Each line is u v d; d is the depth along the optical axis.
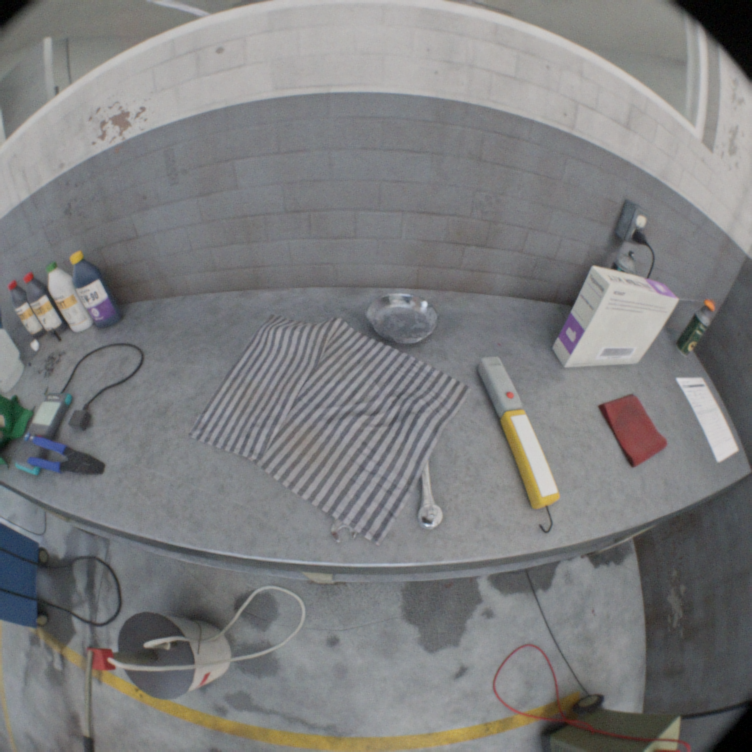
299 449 0.470
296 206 0.588
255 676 0.836
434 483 0.434
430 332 0.573
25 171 0.351
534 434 0.446
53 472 0.418
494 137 0.437
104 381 0.564
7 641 0.540
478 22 0.240
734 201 0.267
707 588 0.471
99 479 0.422
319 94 0.397
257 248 0.667
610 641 0.773
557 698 0.665
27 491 0.383
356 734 0.689
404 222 0.613
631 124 0.304
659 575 0.800
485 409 0.513
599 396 0.527
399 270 0.711
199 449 0.468
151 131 0.407
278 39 0.296
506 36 0.251
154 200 0.539
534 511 0.396
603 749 0.242
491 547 0.370
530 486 0.403
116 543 1.120
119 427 0.490
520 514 0.396
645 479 0.403
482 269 0.690
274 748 0.627
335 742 0.664
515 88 0.342
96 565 1.031
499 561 0.396
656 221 0.468
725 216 0.329
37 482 0.399
